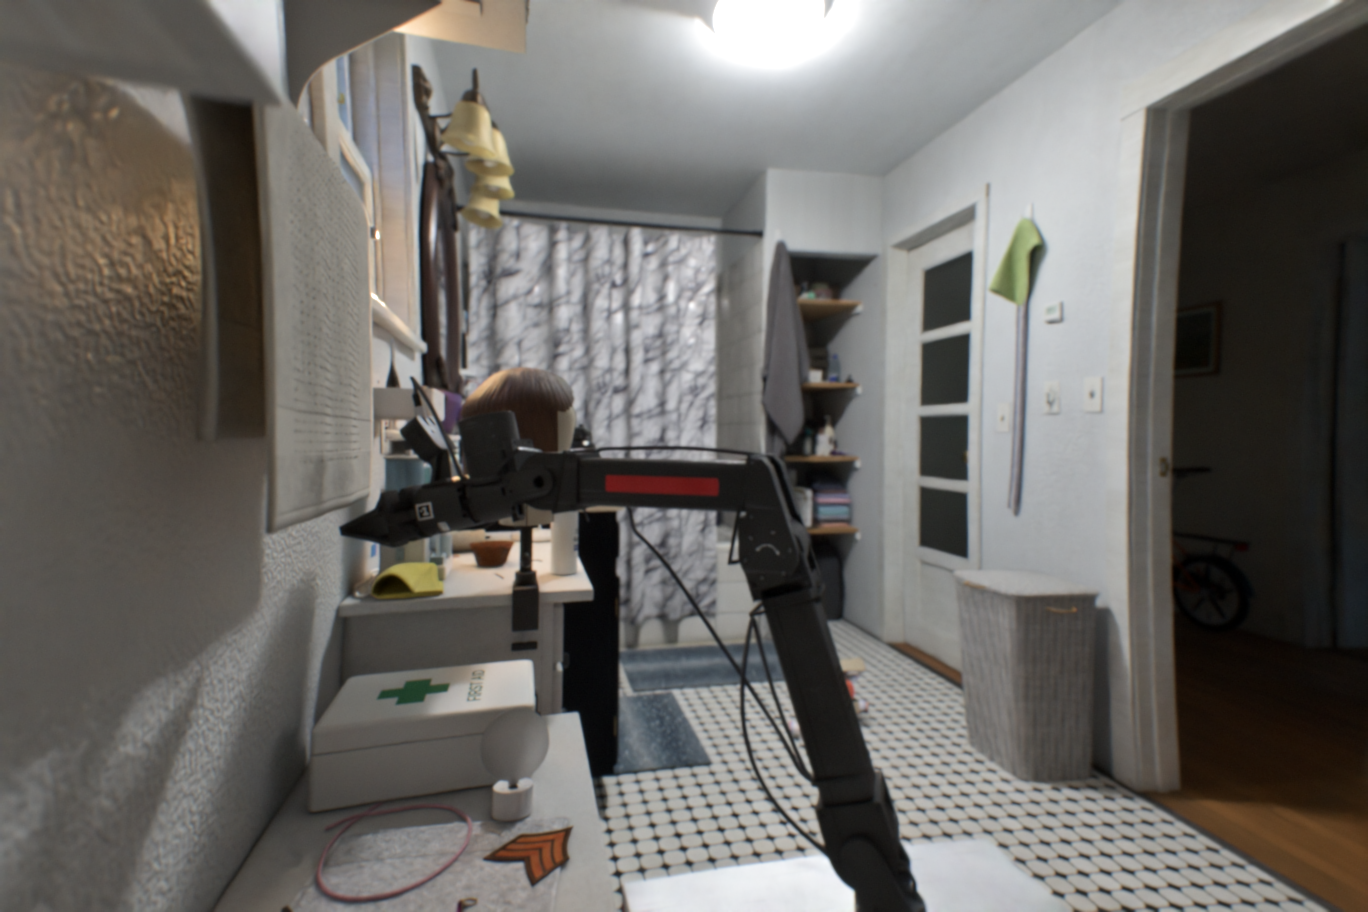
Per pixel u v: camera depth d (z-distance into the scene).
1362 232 3.809
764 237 3.681
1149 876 1.898
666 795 2.159
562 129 3.219
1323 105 3.251
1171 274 2.313
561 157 3.530
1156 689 2.305
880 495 3.730
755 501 0.659
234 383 0.627
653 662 3.298
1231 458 4.310
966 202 3.079
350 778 0.897
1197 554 4.501
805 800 2.146
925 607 3.539
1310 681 3.439
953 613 3.323
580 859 0.783
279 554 0.874
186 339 0.643
